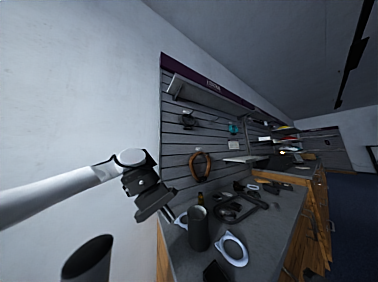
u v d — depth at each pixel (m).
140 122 0.504
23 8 0.347
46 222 0.293
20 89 0.311
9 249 0.254
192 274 0.222
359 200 1.376
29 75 0.327
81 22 0.439
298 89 1.736
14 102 0.300
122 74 0.498
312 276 0.204
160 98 0.560
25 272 0.261
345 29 0.854
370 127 2.563
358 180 2.140
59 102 0.354
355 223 0.977
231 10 0.715
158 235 0.416
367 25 0.830
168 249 0.280
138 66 0.556
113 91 0.460
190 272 0.226
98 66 0.445
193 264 0.242
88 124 0.388
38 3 0.372
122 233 0.385
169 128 0.560
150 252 0.425
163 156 0.509
